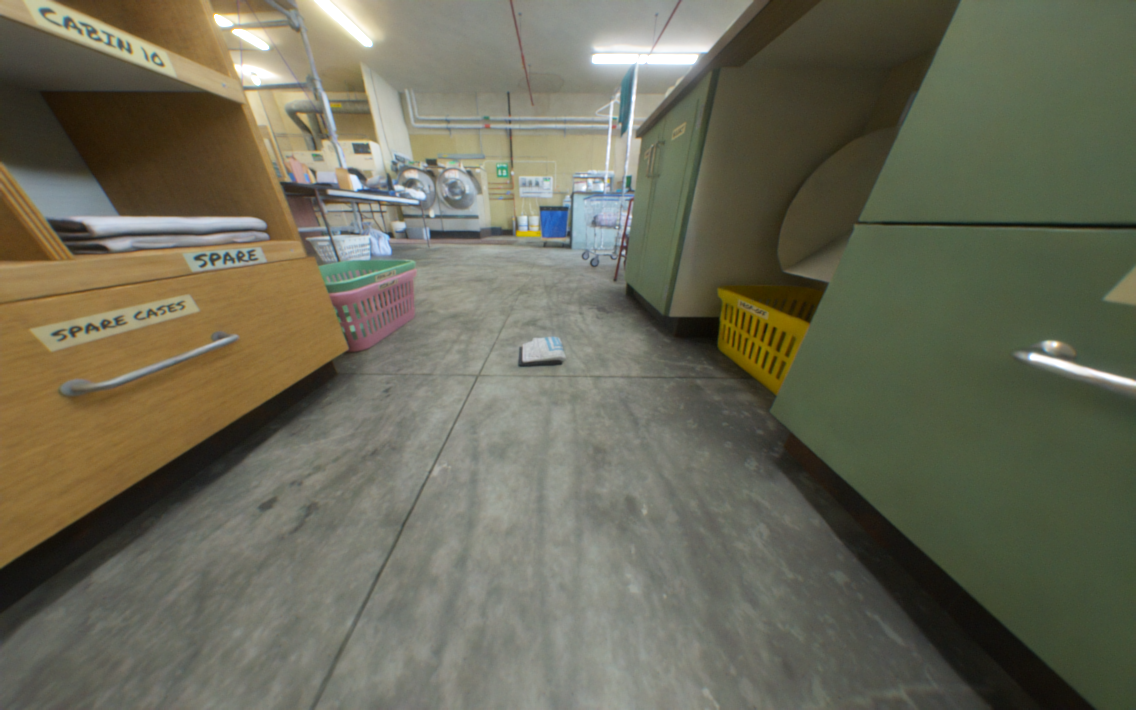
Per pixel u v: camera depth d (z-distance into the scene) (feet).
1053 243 0.757
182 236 1.568
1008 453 0.828
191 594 1.138
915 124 1.051
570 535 1.360
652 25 13.163
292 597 1.131
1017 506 0.811
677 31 13.570
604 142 21.710
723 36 2.149
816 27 1.919
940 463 0.974
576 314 4.496
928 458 1.005
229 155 1.876
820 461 1.629
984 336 0.877
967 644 1.019
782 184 2.834
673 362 3.011
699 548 1.310
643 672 0.951
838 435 1.325
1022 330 0.806
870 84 2.475
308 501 1.513
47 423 1.059
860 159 2.469
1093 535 0.697
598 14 12.481
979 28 0.894
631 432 2.019
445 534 1.360
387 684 0.922
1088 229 0.709
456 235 19.724
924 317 1.020
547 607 1.108
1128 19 0.660
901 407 1.085
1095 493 0.695
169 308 1.390
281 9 9.004
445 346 3.345
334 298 2.731
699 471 1.711
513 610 1.099
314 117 20.183
